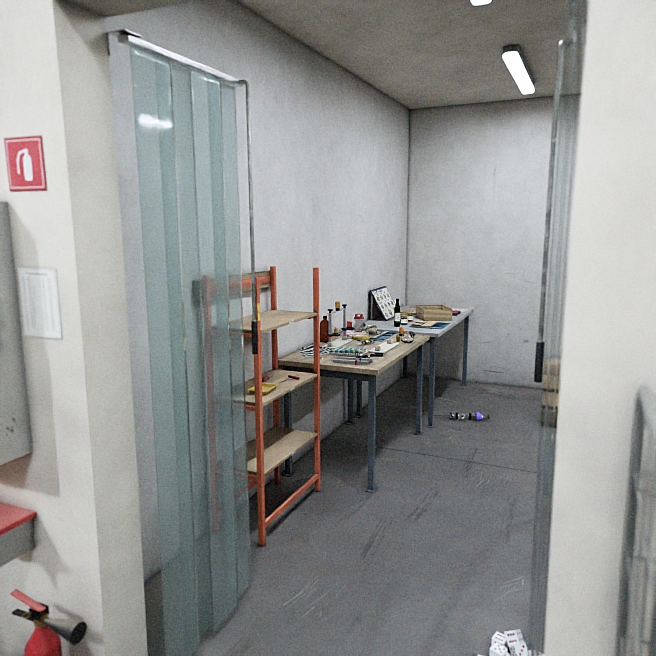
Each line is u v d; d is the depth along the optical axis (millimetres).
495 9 3477
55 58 1698
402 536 3364
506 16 3595
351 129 4978
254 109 3575
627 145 1152
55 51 1694
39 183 1800
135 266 2735
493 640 2474
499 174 6159
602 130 1165
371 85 5320
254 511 3662
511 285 6292
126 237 2671
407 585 2913
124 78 2600
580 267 1221
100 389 1925
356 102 5037
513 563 3101
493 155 6153
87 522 1968
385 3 3364
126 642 2131
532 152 5996
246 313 3648
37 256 1860
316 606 2757
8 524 1977
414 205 6579
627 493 1216
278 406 3966
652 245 1162
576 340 1247
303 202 4255
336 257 4874
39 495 2045
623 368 1219
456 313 5911
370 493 3897
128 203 2668
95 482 1935
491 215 6259
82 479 1944
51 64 1708
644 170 1147
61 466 1975
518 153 6052
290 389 3437
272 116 3775
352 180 5076
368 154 5383
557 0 3355
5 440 1923
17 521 1999
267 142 3740
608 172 1172
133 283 2731
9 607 2214
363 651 2471
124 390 2026
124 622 2113
